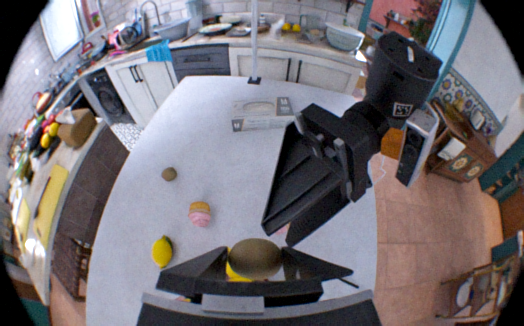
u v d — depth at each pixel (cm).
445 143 123.9
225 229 44.4
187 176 51.8
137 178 50.6
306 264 8.7
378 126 14.8
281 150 15.7
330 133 13.0
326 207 17.4
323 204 17.7
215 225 44.8
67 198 34.5
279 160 15.4
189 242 42.0
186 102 69.9
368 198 49.7
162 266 35.8
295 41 77.5
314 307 5.3
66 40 57.5
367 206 48.4
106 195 57.4
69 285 31.9
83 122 37.4
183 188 49.7
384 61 9.1
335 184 12.7
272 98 61.7
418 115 10.0
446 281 79.4
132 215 44.1
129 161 53.9
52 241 22.6
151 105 133.4
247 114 56.9
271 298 5.5
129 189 48.4
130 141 160.3
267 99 61.3
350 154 12.1
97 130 44.5
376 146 15.2
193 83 78.0
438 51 74.2
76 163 36.5
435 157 142.3
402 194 137.6
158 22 92.7
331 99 73.6
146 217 44.3
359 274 38.3
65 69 84.5
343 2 72.3
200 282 5.6
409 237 116.0
